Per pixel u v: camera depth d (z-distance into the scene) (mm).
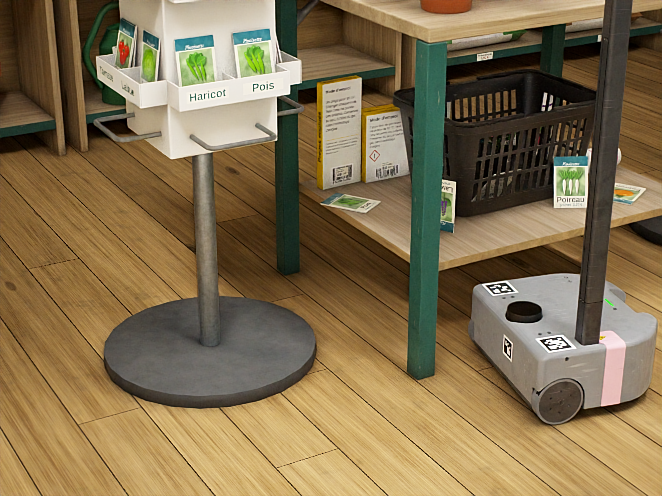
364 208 2836
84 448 2360
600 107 2225
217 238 3290
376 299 2953
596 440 2387
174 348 2664
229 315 2809
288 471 2290
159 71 2318
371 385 2580
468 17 2379
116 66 2446
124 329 2745
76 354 2702
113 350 2656
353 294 2978
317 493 2226
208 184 2526
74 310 2898
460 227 2740
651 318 2513
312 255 3189
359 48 4605
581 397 2431
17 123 3806
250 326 2759
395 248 2652
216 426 2433
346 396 2538
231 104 2381
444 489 2238
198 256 2595
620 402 2466
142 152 3922
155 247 3235
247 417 2463
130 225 3372
